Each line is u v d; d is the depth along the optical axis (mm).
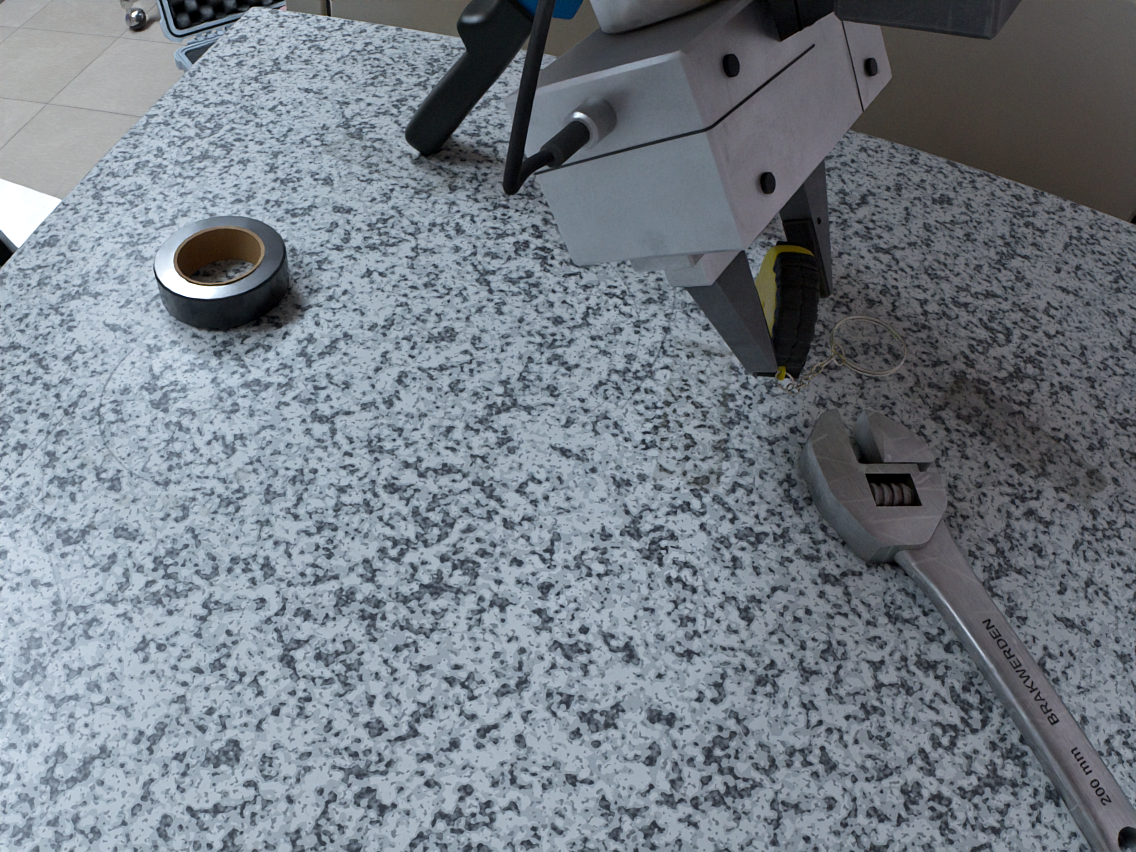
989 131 518
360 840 301
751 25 224
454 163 460
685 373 387
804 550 344
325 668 330
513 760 311
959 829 292
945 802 296
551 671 326
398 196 448
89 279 430
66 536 361
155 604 345
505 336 400
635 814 301
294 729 320
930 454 347
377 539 354
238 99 497
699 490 359
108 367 402
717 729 313
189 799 310
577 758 311
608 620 334
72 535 361
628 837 297
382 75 503
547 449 370
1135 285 413
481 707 321
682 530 350
